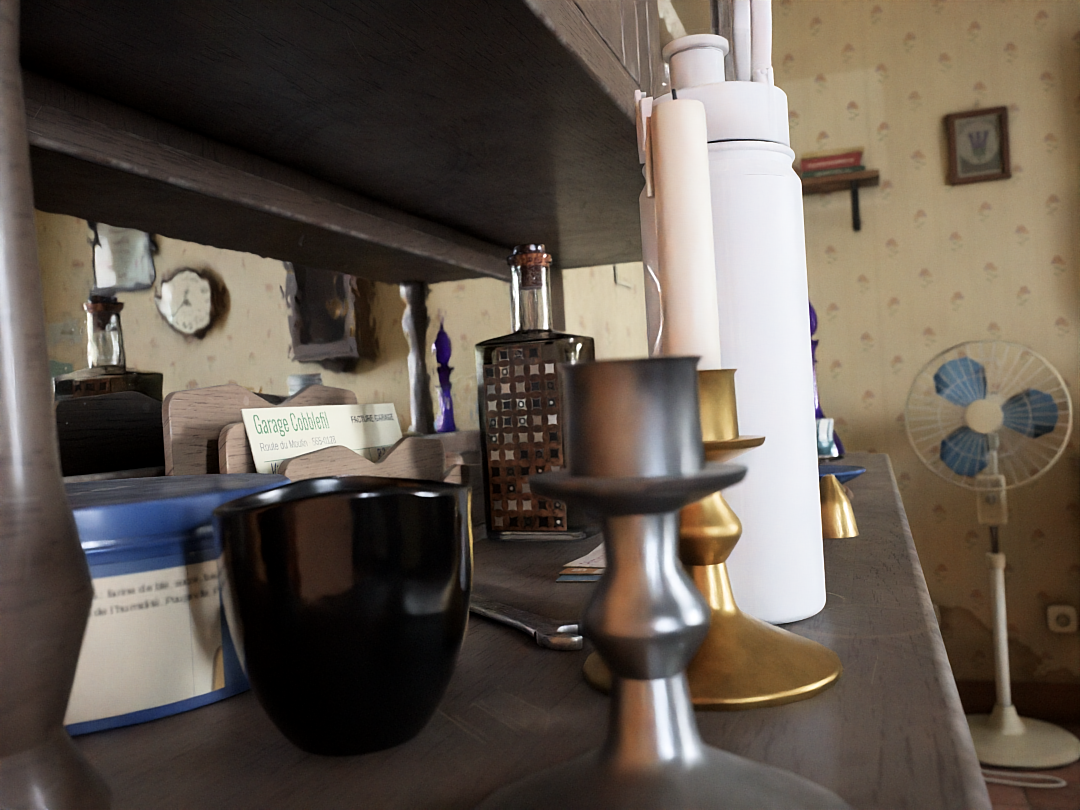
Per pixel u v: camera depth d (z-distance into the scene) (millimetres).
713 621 339
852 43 2924
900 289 2891
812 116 2966
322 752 282
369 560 265
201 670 343
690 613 206
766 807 202
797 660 327
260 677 276
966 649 2848
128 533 327
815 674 321
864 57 2914
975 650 2840
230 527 273
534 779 231
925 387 2873
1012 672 2809
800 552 415
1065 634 2762
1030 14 2765
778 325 413
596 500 199
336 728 274
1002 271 2800
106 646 322
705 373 337
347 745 278
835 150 2820
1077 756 2470
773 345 412
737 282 410
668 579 209
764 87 419
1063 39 2739
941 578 2867
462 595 291
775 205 414
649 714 208
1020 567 2797
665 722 207
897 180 2889
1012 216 2789
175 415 578
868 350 2924
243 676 358
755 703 307
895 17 2883
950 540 2857
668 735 207
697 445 208
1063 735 2565
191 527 342
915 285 2877
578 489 197
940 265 2854
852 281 2936
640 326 2151
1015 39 2779
